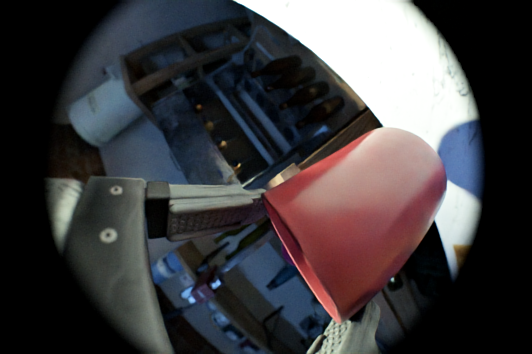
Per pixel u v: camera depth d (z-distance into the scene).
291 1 0.132
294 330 0.679
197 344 0.522
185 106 0.627
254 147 0.975
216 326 0.482
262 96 0.765
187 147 0.579
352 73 0.144
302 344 0.650
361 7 0.085
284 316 0.706
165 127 0.583
